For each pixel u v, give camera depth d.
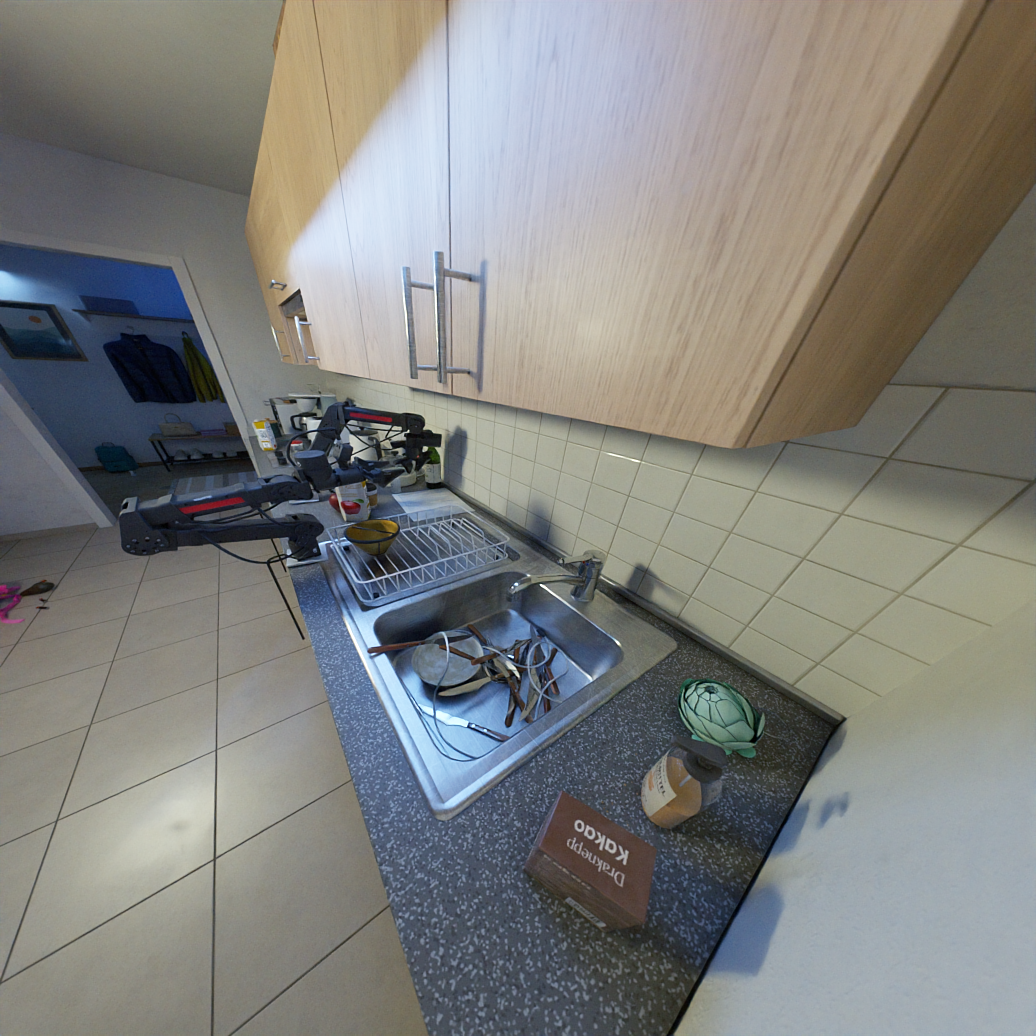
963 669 0.342
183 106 1.231
